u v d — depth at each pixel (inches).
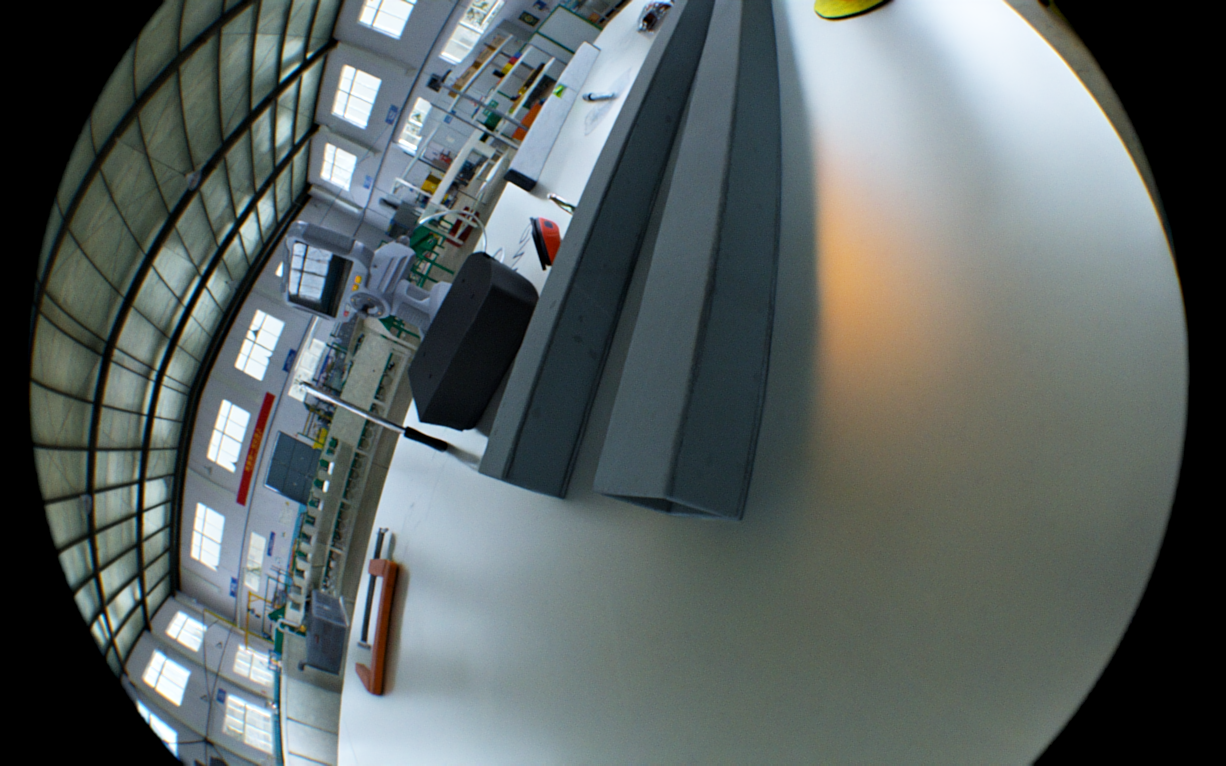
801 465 5.96
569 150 25.18
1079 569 2.02
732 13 10.81
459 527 15.01
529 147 28.77
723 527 6.60
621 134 13.14
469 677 10.46
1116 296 2.34
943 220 5.15
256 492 739.03
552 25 268.82
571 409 10.79
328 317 19.95
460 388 16.22
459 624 12.19
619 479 6.45
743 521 6.36
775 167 8.63
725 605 5.88
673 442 5.89
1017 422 3.49
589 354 11.21
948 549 3.69
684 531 7.19
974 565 3.31
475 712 9.47
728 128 7.99
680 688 5.66
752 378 6.92
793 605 5.04
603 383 11.14
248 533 707.40
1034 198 3.69
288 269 16.20
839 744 3.35
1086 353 2.76
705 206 7.53
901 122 6.25
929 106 5.70
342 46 448.35
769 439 6.62
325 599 103.06
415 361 18.41
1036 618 2.26
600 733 6.24
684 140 9.33
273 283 816.83
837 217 7.05
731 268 7.06
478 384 16.54
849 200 6.92
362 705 18.48
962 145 4.98
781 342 7.18
